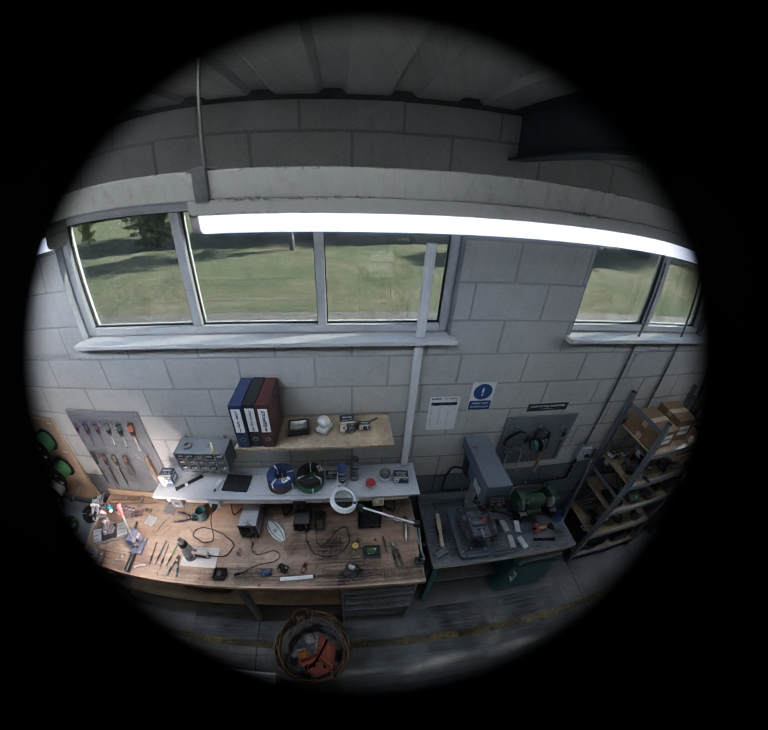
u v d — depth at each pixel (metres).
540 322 1.736
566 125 0.931
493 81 0.917
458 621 2.286
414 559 1.989
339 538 2.115
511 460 2.336
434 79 0.916
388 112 1.175
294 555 1.990
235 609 2.310
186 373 1.744
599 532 2.454
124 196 0.569
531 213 0.644
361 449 2.164
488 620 2.274
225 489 1.982
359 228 0.646
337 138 1.214
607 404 2.137
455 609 2.377
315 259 1.522
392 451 2.197
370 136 1.218
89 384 1.735
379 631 2.231
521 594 2.449
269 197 0.604
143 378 1.740
